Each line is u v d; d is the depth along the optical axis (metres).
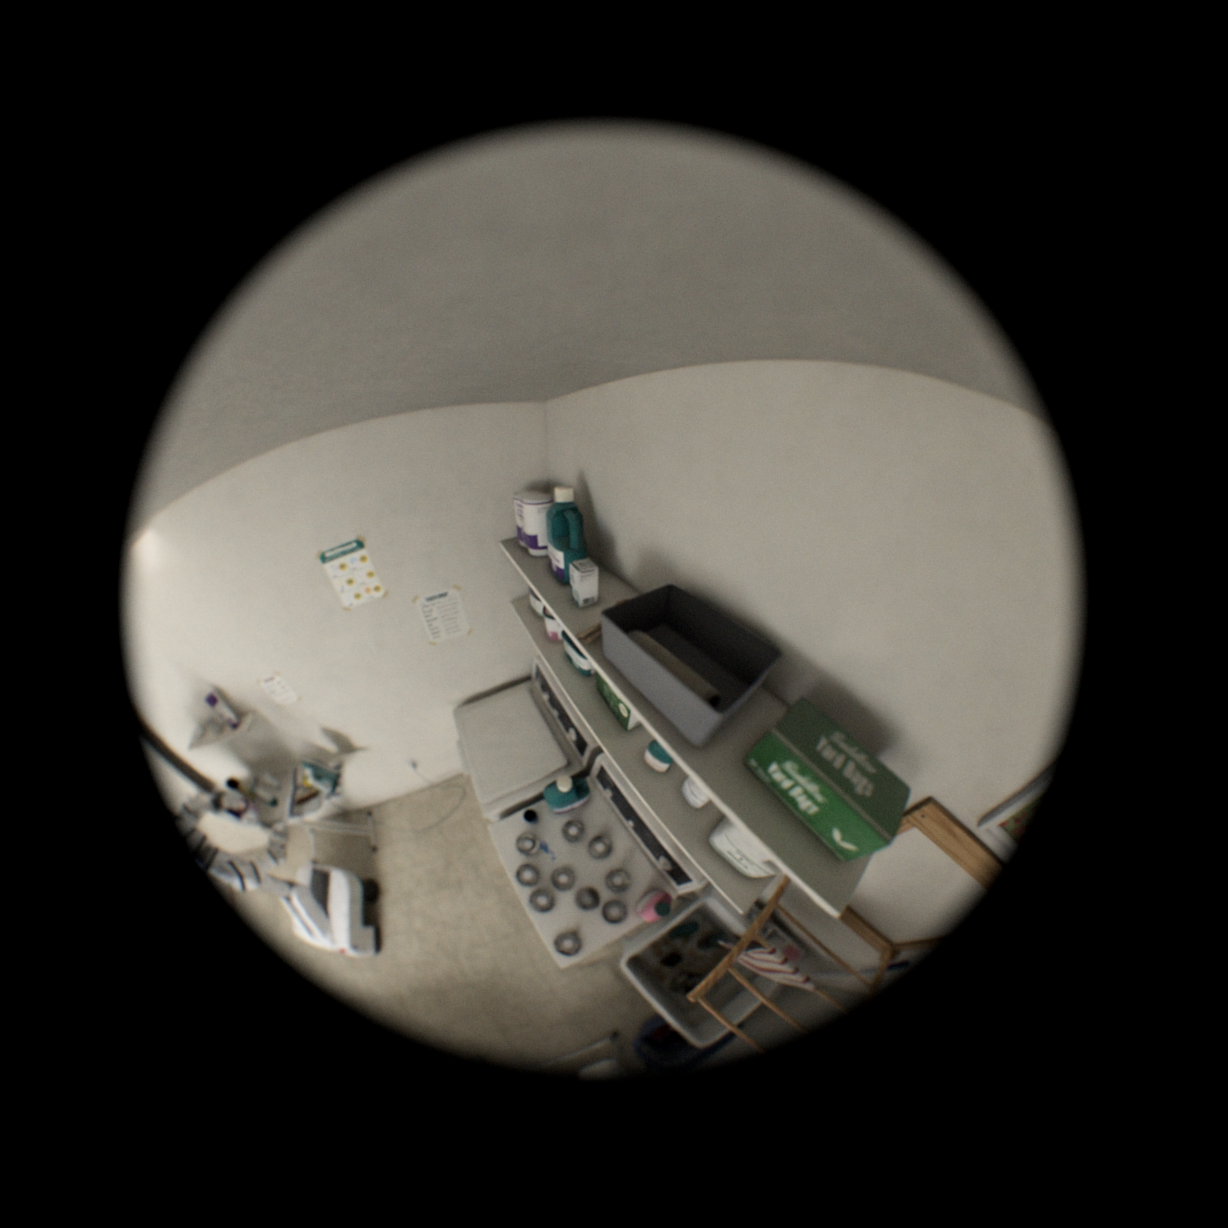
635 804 0.884
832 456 0.283
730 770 0.361
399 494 0.835
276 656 0.711
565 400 0.831
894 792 0.192
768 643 0.448
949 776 0.170
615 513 0.801
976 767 0.130
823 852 0.219
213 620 0.447
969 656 0.164
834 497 0.303
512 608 1.398
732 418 0.396
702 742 0.388
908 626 0.246
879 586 0.277
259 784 0.635
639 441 0.614
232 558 0.466
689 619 0.604
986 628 0.140
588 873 0.762
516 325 0.243
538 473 1.123
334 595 0.825
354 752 1.157
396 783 1.466
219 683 0.500
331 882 0.619
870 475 0.246
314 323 0.091
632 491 0.702
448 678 1.361
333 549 0.756
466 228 0.065
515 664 1.599
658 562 0.704
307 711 0.888
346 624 0.903
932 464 0.167
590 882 0.730
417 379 0.385
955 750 0.170
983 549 0.134
